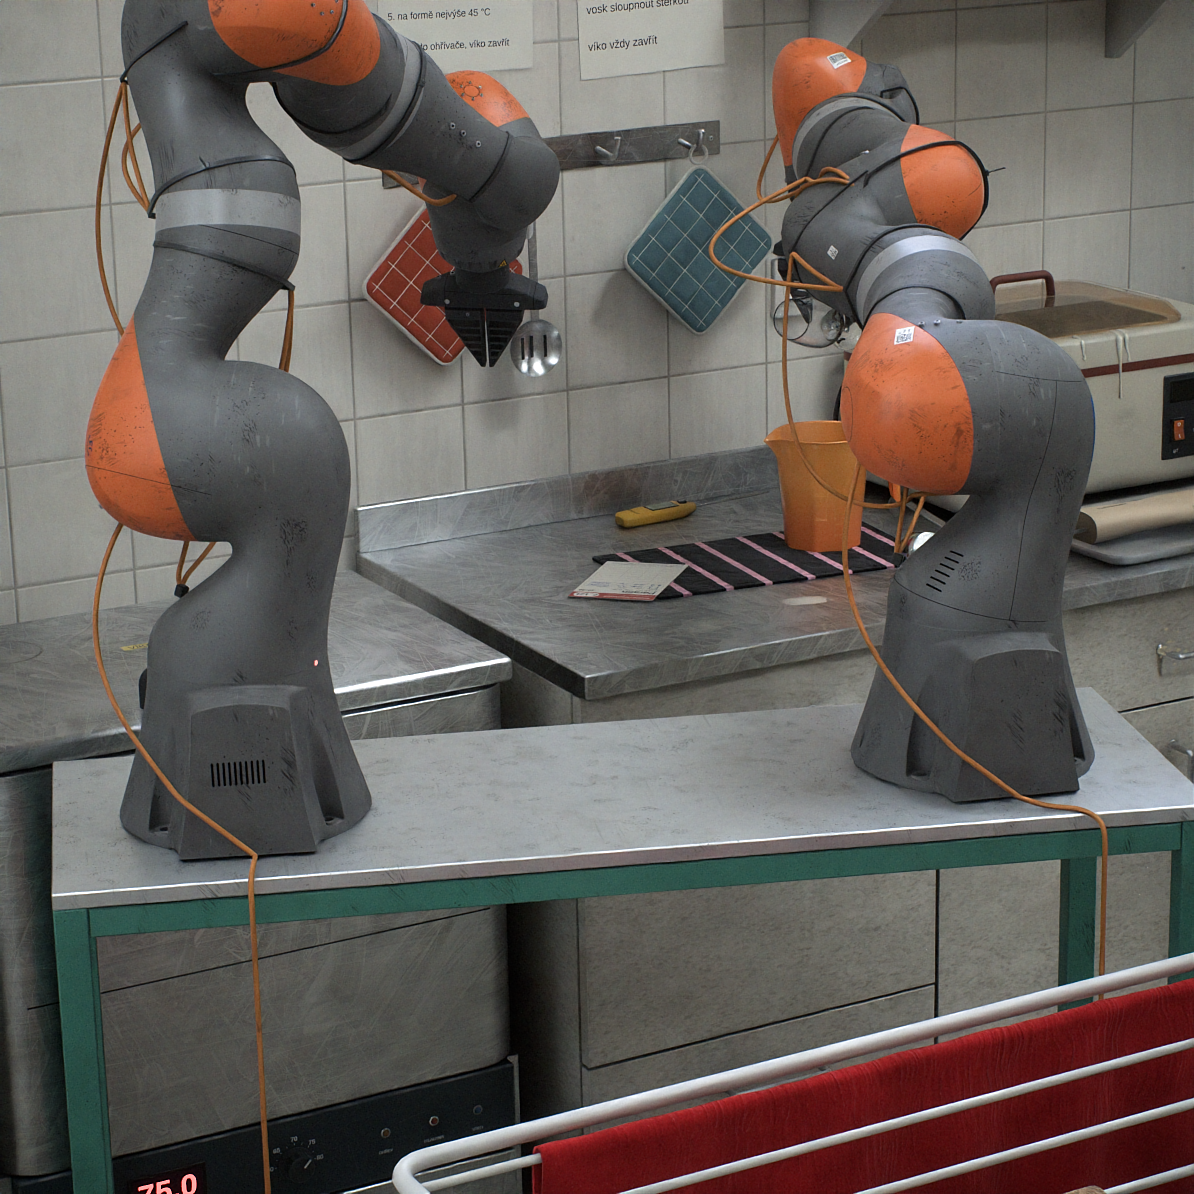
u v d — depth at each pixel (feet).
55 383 12.089
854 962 12.129
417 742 10.507
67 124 11.869
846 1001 12.156
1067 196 14.189
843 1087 7.314
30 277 11.941
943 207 10.867
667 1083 11.835
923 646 9.925
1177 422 13.412
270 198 9.465
